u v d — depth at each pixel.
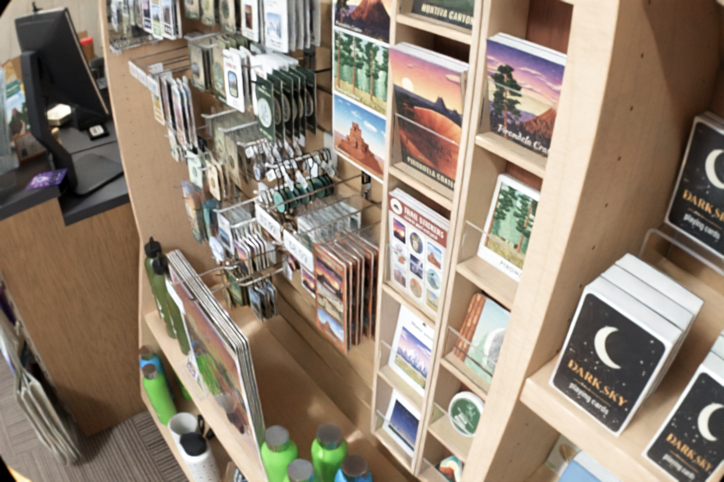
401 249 0.690
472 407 0.756
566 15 0.437
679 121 0.338
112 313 1.547
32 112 1.215
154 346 1.647
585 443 0.331
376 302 0.830
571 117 0.259
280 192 0.887
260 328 1.546
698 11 0.288
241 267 1.186
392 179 0.654
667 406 0.333
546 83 0.423
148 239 1.455
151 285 1.464
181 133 1.142
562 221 0.288
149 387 1.511
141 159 1.326
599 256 0.341
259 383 1.378
